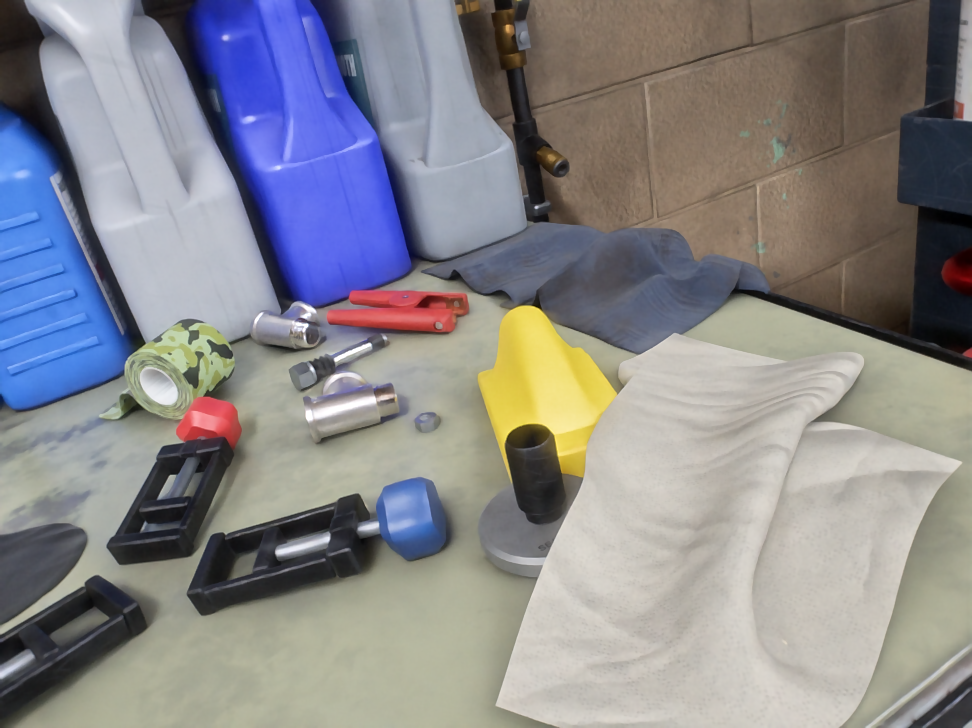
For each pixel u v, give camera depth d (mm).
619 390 437
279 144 614
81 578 379
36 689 298
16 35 681
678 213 1128
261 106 629
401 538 322
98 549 399
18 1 673
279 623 322
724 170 1138
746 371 422
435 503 337
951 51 646
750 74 1099
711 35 1044
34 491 470
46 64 564
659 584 290
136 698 300
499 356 445
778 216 1225
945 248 723
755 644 244
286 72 577
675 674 255
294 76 580
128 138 538
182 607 344
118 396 578
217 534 362
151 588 361
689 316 499
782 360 427
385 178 649
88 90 567
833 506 291
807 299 1329
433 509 331
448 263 693
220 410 449
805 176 1224
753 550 265
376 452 430
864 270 1378
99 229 560
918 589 271
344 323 578
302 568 324
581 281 548
